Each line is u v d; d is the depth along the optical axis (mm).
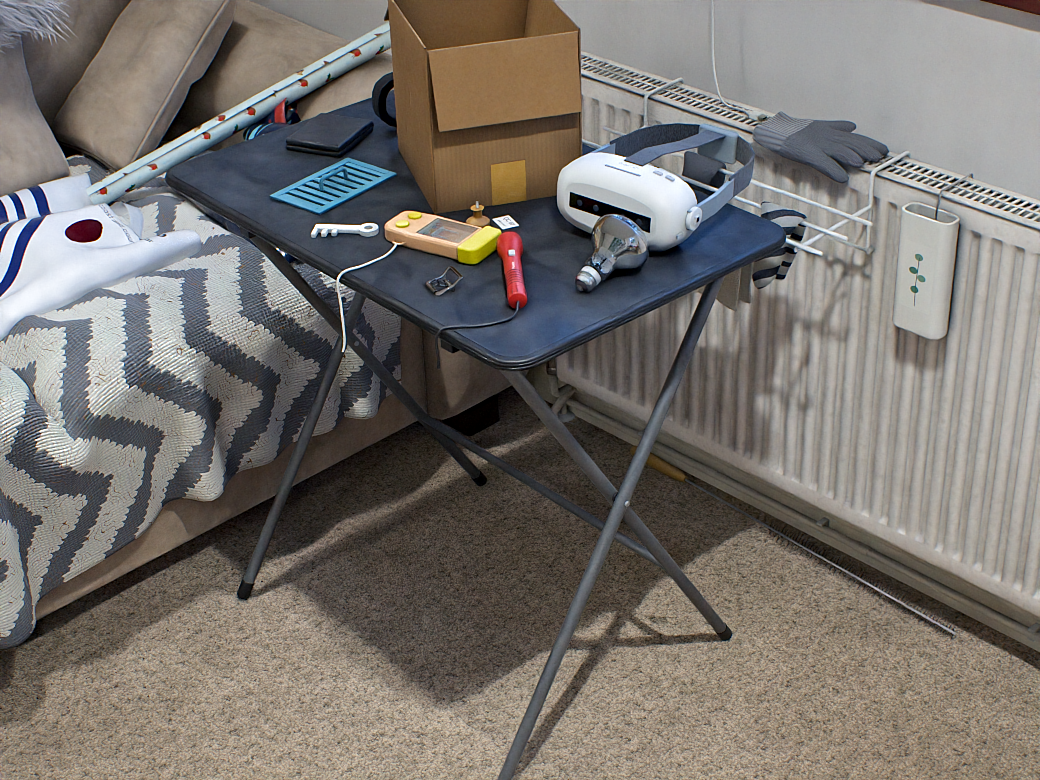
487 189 2349
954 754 2480
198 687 2654
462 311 2112
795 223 2371
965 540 2549
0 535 2492
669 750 2505
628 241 2136
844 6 2476
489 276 2188
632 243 2137
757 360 2719
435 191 2333
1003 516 2486
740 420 2801
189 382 2670
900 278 2393
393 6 2378
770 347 2697
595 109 2775
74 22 3248
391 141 2559
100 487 2639
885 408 2562
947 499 2553
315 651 2718
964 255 2349
